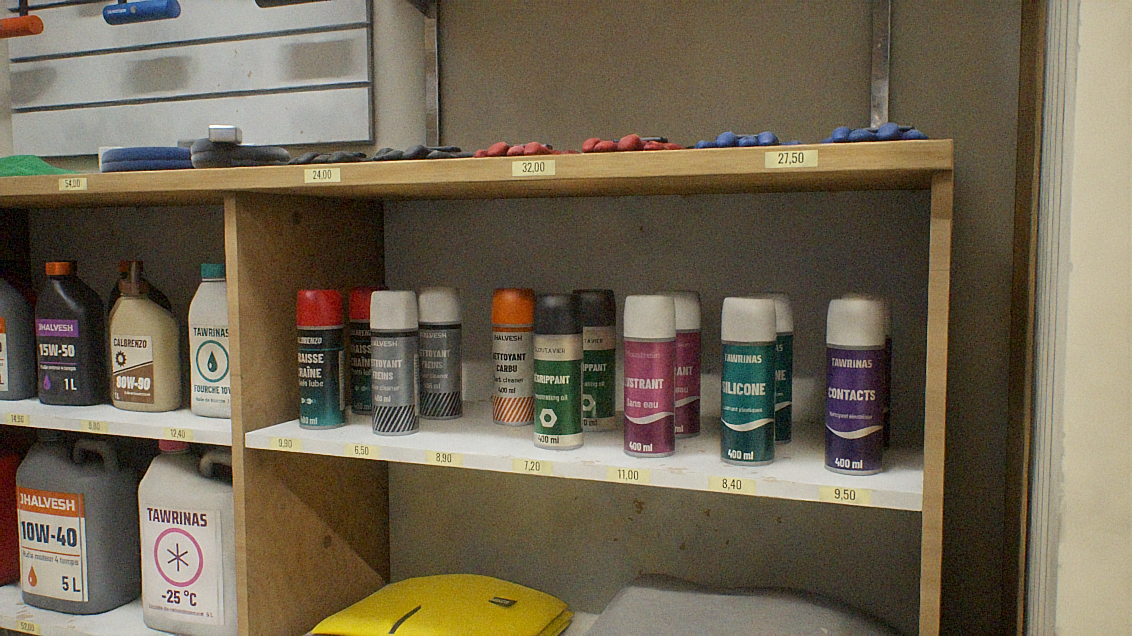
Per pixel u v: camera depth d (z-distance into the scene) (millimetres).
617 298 1523
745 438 1144
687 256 1476
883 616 1407
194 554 1469
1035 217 1345
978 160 1321
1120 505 493
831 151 1008
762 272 1435
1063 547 505
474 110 1601
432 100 1615
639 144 1176
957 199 1334
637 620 1292
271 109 1729
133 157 1585
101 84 1875
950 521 1370
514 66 1568
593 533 1569
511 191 1365
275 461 1422
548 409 1237
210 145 1456
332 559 1560
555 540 1596
